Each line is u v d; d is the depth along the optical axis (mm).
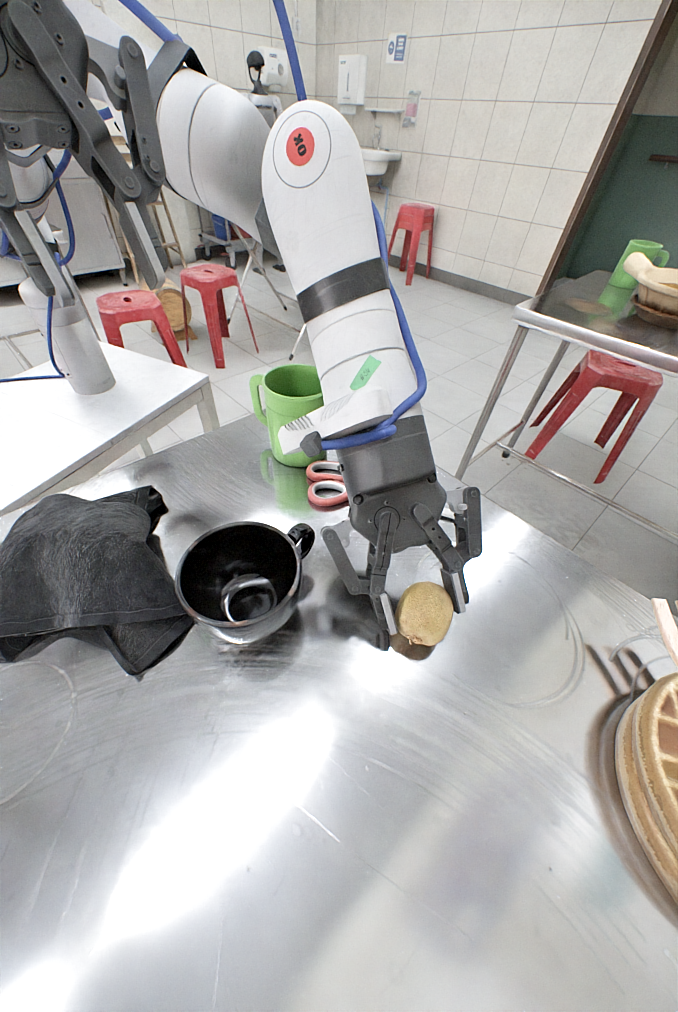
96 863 213
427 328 2733
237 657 296
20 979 184
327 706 275
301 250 231
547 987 189
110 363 877
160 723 263
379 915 204
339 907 205
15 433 680
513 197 2786
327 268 231
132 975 186
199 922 199
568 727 272
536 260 2875
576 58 2224
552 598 346
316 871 215
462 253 3254
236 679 285
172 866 214
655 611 288
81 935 195
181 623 308
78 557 291
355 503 278
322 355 255
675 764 227
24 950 190
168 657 294
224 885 209
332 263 229
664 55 2675
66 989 183
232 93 234
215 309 1977
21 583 294
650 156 2968
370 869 216
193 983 185
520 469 1657
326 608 329
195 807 232
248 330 2572
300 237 228
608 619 333
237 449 477
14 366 2095
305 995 184
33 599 297
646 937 202
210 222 3568
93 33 251
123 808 230
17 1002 179
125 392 792
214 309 1976
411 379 253
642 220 3224
